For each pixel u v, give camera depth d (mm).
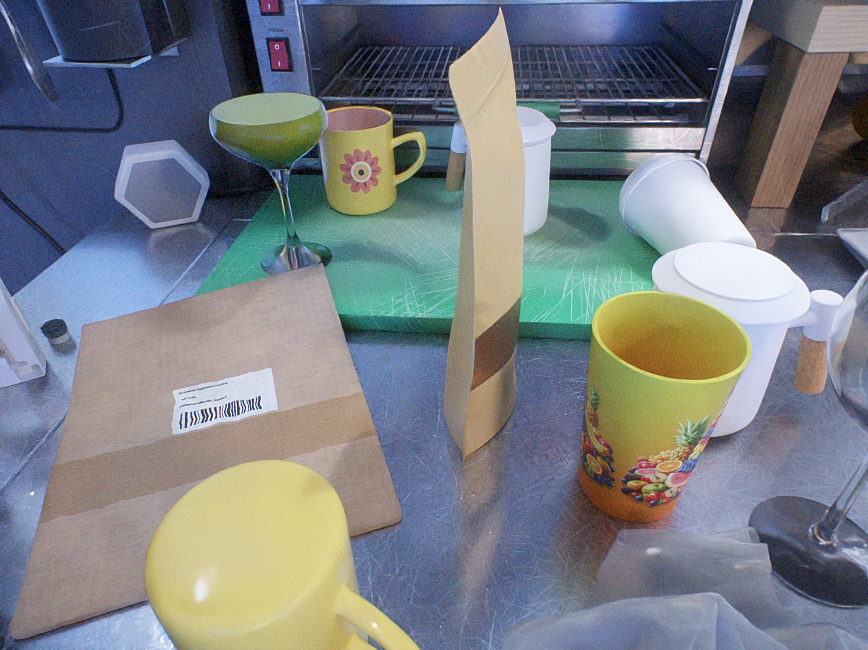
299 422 427
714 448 408
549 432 422
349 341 512
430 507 373
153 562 238
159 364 478
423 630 311
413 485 387
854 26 582
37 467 406
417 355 495
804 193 735
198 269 615
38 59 673
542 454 406
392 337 515
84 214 830
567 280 552
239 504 258
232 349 490
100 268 620
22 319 467
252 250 610
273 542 243
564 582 331
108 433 423
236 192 762
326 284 533
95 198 813
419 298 532
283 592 226
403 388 462
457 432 406
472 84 264
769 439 414
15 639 314
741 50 1030
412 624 314
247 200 756
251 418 432
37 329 535
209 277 568
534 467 397
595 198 696
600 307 331
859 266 595
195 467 396
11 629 314
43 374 482
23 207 833
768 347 363
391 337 515
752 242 504
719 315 326
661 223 539
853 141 873
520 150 324
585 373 473
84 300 572
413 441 417
